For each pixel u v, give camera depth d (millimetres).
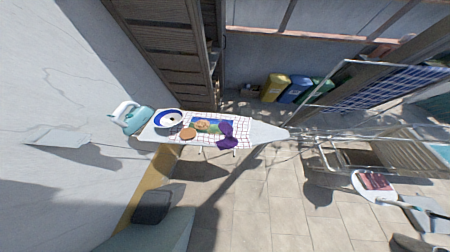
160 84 789
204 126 534
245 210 1021
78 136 342
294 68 1549
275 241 911
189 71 730
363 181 807
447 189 1220
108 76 461
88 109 411
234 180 1165
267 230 948
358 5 2238
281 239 920
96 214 489
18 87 272
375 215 1048
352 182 821
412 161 790
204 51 552
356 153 1423
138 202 735
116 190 567
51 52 313
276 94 1688
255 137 537
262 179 1184
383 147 1071
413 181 1255
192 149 1343
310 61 1430
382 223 1015
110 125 495
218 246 878
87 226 461
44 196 337
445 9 2201
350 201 1106
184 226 720
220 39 973
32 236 325
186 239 763
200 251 858
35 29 284
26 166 299
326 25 2586
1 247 279
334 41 1180
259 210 1026
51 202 352
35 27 283
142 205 694
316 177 1224
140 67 607
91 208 466
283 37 1180
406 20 2399
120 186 587
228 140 511
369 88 440
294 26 2651
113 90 487
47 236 354
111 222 565
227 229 939
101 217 512
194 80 761
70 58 350
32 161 307
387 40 1201
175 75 728
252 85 1901
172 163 1143
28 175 304
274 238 921
